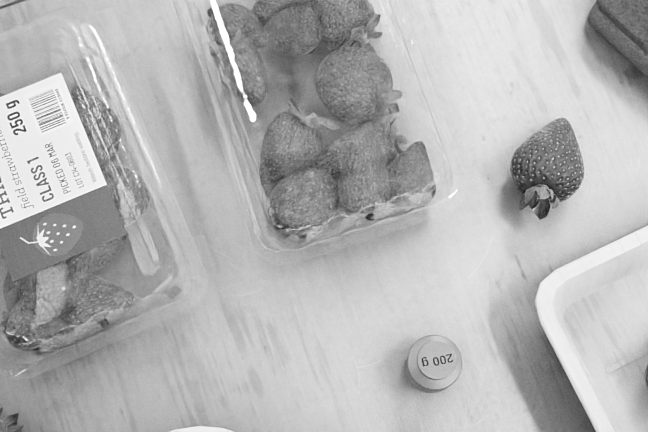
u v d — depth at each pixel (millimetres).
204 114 715
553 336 648
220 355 684
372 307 691
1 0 1399
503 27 728
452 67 722
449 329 688
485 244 699
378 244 699
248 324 688
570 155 675
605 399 677
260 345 686
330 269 695
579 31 728
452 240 699
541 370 684
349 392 680
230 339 686
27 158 639
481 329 688
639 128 715
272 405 678
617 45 718
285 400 679
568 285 663
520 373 683
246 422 676
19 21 726
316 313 690
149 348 685
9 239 630
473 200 705
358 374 683
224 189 705
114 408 677
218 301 691
